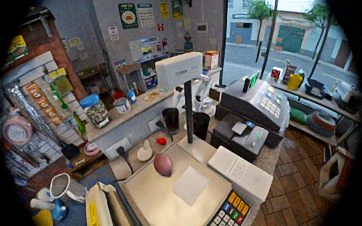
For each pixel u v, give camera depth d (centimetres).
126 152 52.9
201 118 49.4
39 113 82.4
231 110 55.6
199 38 259.5
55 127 99.8
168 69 20.6
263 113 43.0
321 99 102.8
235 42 209.9
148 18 239.7
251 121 48.2
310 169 99.0
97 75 297.2
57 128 101.9
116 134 45.5
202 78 52.4
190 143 44.3
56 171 114.6
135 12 212.5
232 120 46.1
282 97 53.7
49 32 64.9
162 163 30.8
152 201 27.3
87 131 40.2
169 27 291.5
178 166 35.5
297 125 141.2
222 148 37.1
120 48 230.9
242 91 52.7
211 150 40.9
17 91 54.5
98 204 23.1
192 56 23.9
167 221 23.1
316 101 103.9
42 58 69.2
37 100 73.6
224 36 218.0
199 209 24.9
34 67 66.3
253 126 42.2
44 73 75.4
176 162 36.7
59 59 83.6
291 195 85.0
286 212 74.1
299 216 66.4
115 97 251.1
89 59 262.5
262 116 43.8
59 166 116.8
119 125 43.4
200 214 23.9
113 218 26.2
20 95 56.9
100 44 239.4
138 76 287.4
